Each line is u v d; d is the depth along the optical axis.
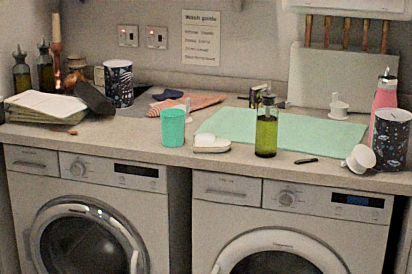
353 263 1.679
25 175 1.914
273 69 2.115
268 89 1.553
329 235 1.668
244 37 2.102
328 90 1.975
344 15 1.696
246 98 2.095
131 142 1.707
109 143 1.699
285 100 2.096
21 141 1.766
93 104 1.843
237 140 1.713
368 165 1.484
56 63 2.178
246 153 1.638
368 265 1.667
